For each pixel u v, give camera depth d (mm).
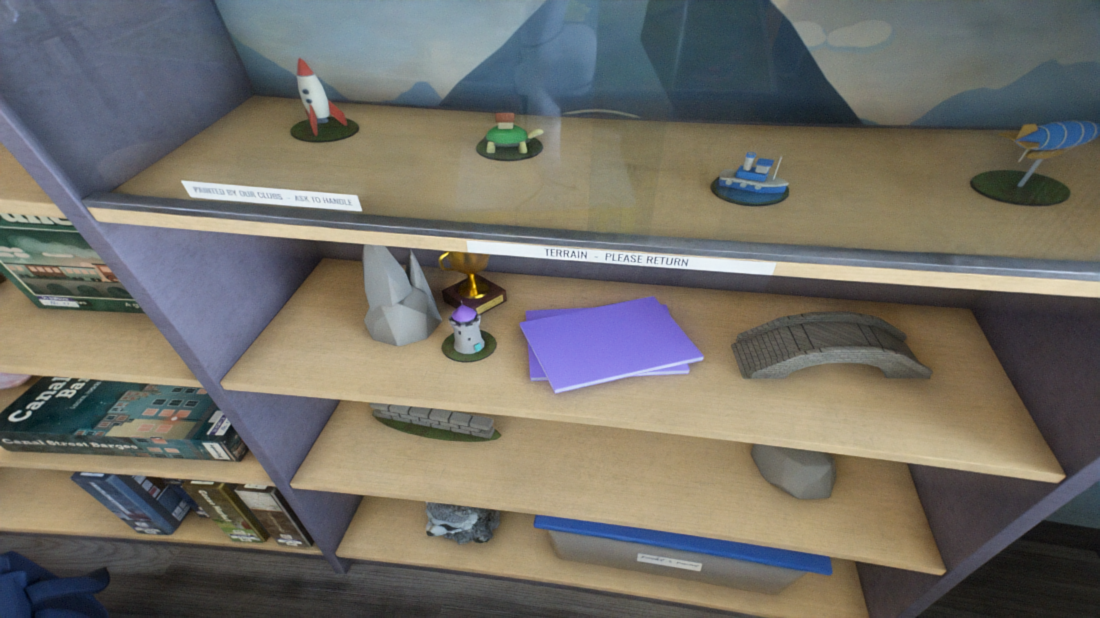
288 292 1105
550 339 1000
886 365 934
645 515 1148
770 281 1096
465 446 1264
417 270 1001
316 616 1480
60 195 694
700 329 1043
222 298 938
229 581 1545
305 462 1241
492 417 1321
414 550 1462
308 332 1041
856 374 965
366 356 996
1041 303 917
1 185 740
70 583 1269
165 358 997
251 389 962
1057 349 875
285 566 1567
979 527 1005
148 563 1586
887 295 1086
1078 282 606
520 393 934
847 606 1378
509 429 1297
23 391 1396
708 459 1241
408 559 1447
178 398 1265
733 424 889
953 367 979
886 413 908
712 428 884
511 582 1527
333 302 1101
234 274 957
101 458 1260
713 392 935
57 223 934
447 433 1283
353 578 1541
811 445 871
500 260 1146
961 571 1069
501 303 1094
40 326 1056
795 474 1161
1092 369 814
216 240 910
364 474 1217
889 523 1145
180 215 698
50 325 1058
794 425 889
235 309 970
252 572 1559
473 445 1266
